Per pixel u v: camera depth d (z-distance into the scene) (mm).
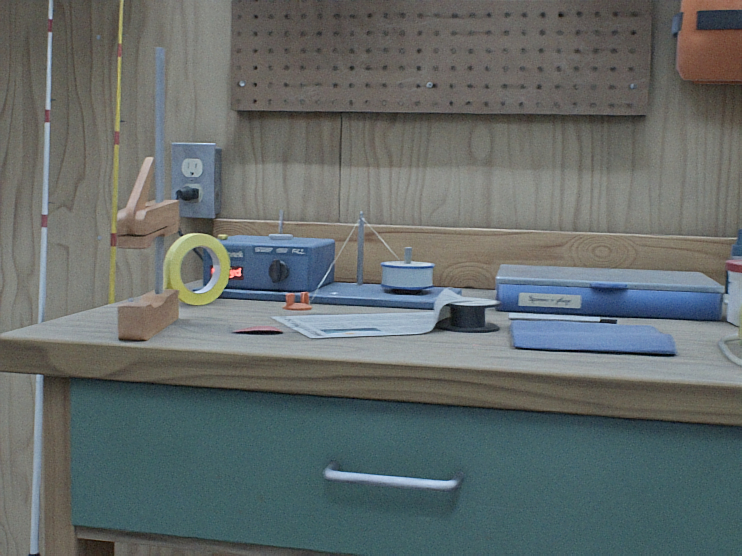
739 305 1173
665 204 1449
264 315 1177
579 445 911
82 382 1009
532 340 1003
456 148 1503
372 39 1488
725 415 860
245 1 1523
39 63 1631
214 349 954
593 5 1418
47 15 1619
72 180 1639
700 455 890
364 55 1493
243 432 978
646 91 1415
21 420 1704
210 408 983
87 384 1008
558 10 1429
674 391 867
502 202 1497
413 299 1263
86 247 1646
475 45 1458
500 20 1447
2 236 1676
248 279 1313
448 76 1470
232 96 1542
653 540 906
